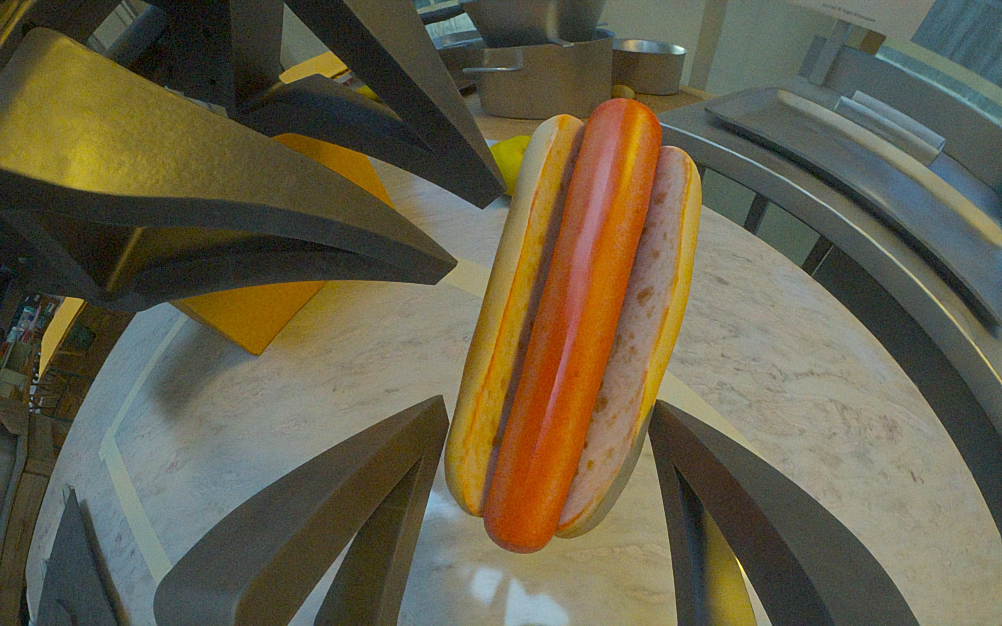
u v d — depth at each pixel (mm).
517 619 203
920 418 102
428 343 210
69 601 308
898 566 130
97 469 329
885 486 129
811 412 145
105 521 317
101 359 1751
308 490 52
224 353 261
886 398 116
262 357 247
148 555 287
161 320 303
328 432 230
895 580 132
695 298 160
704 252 150
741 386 159
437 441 83
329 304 229
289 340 239
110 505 313
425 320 210
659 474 73
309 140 93
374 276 51
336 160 121
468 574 209
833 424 140
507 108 176
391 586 77
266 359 246
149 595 287
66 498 329
